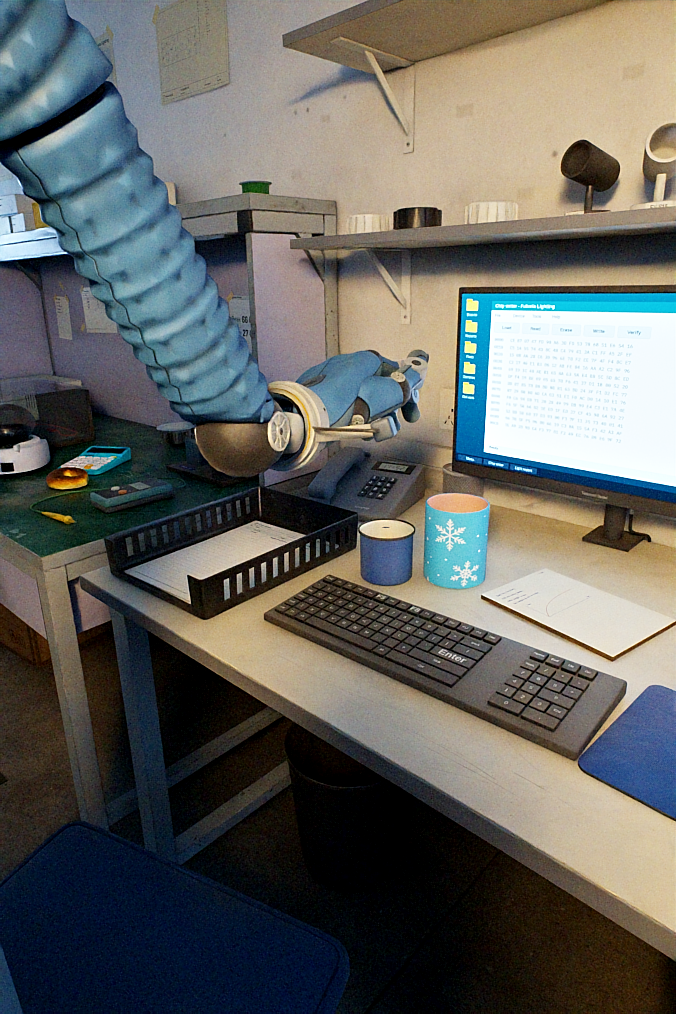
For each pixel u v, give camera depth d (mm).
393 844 1351
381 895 1343
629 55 996
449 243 1181
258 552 1120
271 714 1646
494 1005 1139
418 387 798
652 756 630
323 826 1285
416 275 1355
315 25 1078
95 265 429
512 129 1143
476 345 1118
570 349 1007
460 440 1190
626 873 514
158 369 499
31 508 1356
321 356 1504
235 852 1453
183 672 2131
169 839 1260
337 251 1483
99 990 728
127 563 1088
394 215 1147
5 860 1449
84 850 897
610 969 1194
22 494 1459
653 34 969
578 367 1006
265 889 1363
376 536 1056
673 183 997
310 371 772
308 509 1204
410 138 1280
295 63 1433
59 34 344
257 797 1433
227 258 1668
